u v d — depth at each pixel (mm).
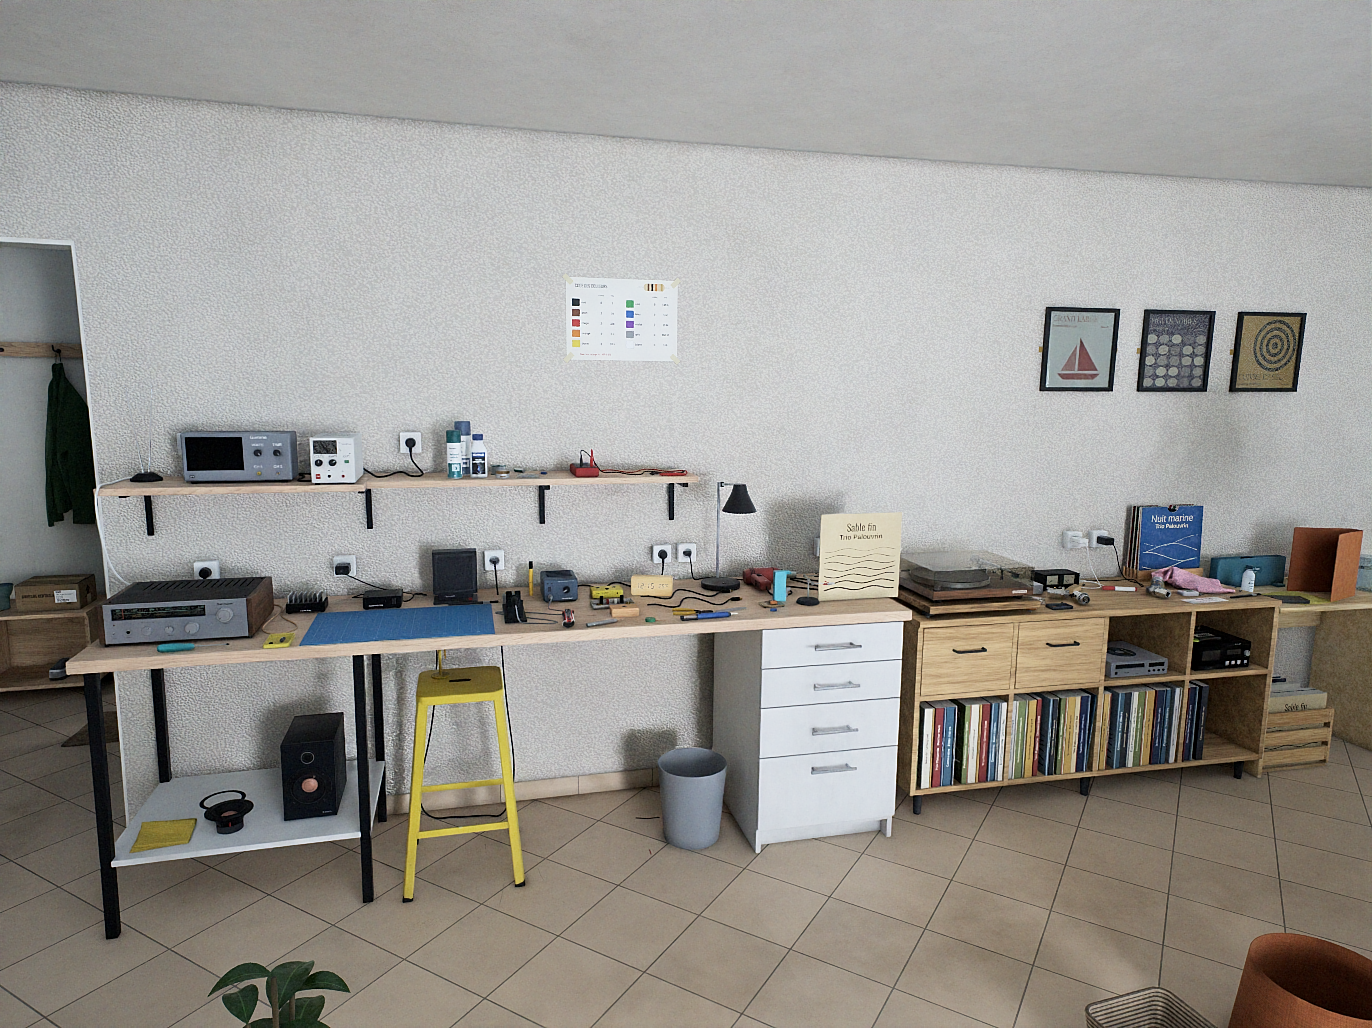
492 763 3452
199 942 2634
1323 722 3889
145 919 2744
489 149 3105
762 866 3045
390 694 3314
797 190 3396
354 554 3204
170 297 2939
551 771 3515
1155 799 3581
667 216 3290
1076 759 3528
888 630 3098
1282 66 2470
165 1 2113
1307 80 2587
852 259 3492
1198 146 3300
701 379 3418
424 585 3282
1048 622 3383
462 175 3097
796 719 3063
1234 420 4054
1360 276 4095
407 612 2975
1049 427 3827
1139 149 3339
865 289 3525
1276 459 4144
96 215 2855
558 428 3313
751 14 2113
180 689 3134
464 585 3119
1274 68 2485
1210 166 3609
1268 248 3953
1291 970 2360
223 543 3093
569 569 3407
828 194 3428
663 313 3341
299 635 2719
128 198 2869
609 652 3498
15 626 4704
